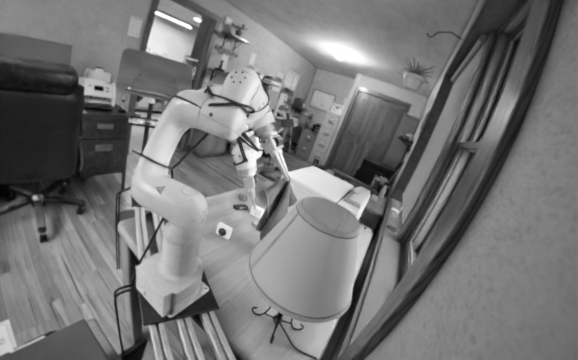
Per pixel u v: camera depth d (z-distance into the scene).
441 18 1.486
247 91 0.441
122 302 1.031
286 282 0.383
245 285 0.635
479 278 0.182
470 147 0.794
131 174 2.255
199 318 0.487
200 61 3.028
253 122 0.668
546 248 0.115
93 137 1.521
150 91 1.280
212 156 3.656
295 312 0.373
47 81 0.794
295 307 0.374
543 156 0.158
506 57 0.814
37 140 0.906
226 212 0.968
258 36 3.662
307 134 5.553
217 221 0.884
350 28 2.491
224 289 0.594
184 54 5.377
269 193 0.696
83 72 1.807
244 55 3.616
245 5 2.830
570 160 0.121
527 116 0.211
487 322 0.137
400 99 4.400
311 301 0.375
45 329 0.703
